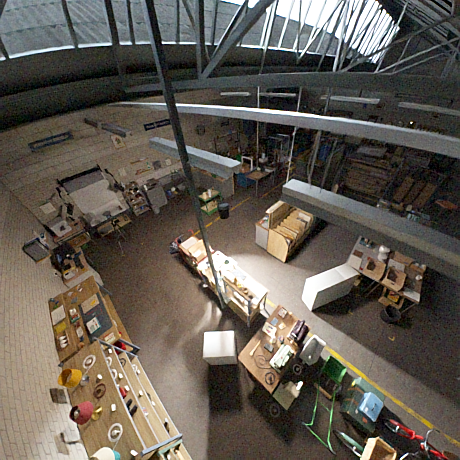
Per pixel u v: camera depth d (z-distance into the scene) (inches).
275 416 105.17
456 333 128.32
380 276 138.04
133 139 232.84
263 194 299.57
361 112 393.07
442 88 18.08
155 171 277.00
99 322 121.21
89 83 65.14
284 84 30.65
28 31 68.41
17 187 167.33
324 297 146.36
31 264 124.10
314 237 219.63
